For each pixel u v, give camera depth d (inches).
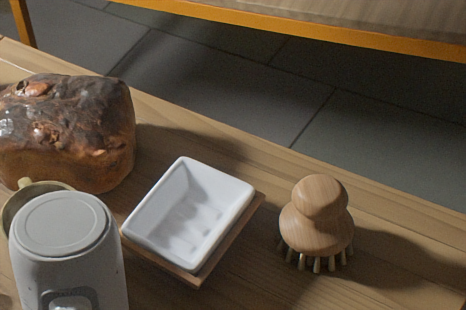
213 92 83.53
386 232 27.87
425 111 76.12
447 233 27.43
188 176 29.54
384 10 35.26
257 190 28.42
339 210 25.32
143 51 90.39
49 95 30.89
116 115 30.10
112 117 29.97
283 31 37.90
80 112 29.86
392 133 75.10
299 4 36.73
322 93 80.28
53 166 30.36
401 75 79.81
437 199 69.36
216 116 81.07
